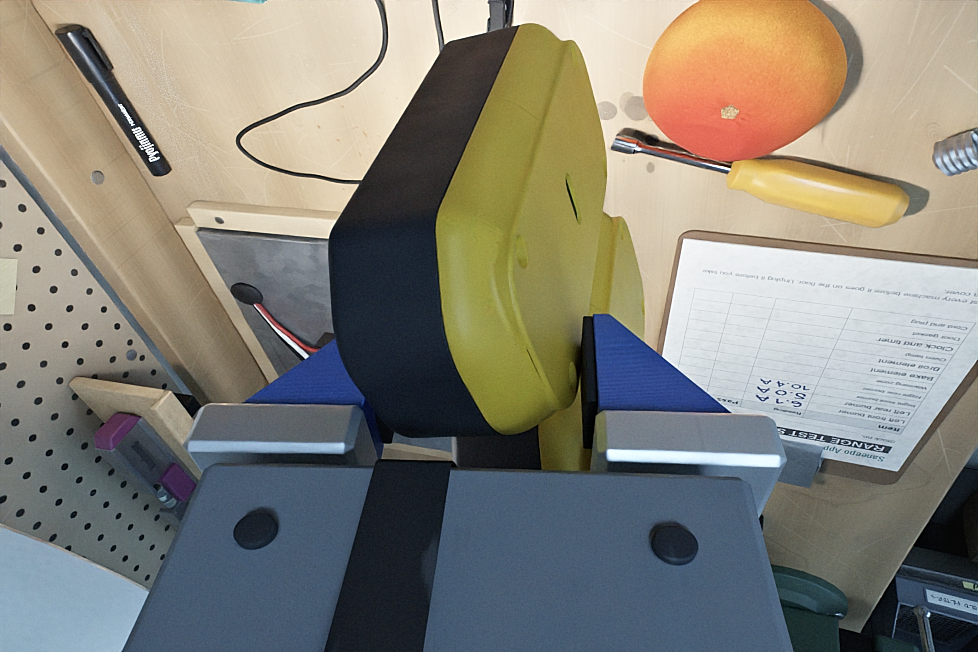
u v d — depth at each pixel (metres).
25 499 0.643
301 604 0.104
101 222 0.656
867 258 0.532
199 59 0.570
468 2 0.474
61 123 0.607
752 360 0.644
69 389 0.664
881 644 0.879
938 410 0.628
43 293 0.625
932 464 0.690
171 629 0.102
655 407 0.136
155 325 0.737
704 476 0.117
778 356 0.632
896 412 0.644
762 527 0.816
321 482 0.118
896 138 0.464
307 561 0.108
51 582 0.165
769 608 0.100
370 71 0.529
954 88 0.434
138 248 0.699
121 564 0.760
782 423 0.699
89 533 0.714
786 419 0.693
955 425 0.643
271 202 0.671
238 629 0.102
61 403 0.659
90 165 0.637
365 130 0.576
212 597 0.105
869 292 0.554
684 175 0.525
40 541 0.166
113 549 0.746
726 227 0.550
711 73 0.414
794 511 0.815
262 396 0.143
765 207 0.527
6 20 0.560
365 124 0.572
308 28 0.522
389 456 0.996
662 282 0.610
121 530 0.751
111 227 0.667
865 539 0.817
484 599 0.103
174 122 0.629
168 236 0.733
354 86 0.543
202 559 0.110
